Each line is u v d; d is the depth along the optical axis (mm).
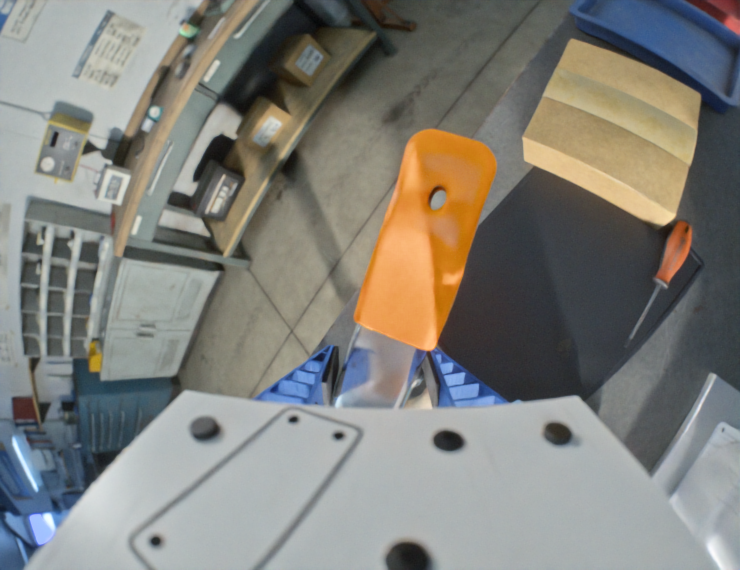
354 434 50
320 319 1526
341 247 1502
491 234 311
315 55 1356
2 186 756
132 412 1974
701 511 103
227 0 833
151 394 2043
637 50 203
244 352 1838
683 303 197
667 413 192
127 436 2076
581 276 258
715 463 125
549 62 280
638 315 223
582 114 220
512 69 1110
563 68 229
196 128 1090
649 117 182
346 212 1510
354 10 1149
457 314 322
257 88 1699
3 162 695
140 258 1438
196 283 1840
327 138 1648
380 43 1396
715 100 149
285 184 1789
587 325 251
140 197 1060
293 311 1632
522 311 287
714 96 147
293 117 1506
